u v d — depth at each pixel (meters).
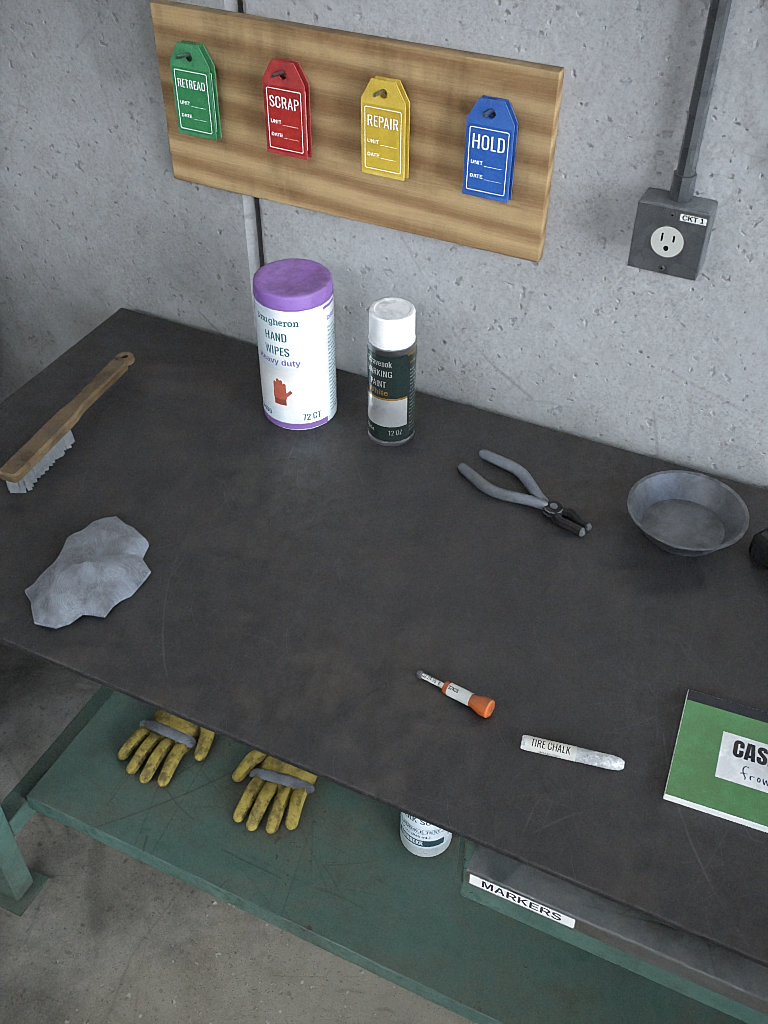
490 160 1.267
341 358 1.628
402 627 1.211
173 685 1.148
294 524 1.339
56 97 1.558
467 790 1.052
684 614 1.228
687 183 1.198
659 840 1.012
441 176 1.339
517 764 1.075
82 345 1.640
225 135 1.445
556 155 1.274
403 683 1.151
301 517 1.349
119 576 1.234
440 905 1.658
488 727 1.109
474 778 1.062
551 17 1.178
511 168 1.274
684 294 1.312
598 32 1.166
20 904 1.883
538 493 1.368
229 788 1.813
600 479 1.407
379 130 1.307
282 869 1.702
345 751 1.086
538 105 1.227
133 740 1.855
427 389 1.590
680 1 1.111
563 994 1.557
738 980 0.976
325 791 1.809
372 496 1.380
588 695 1.140
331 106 1.346
